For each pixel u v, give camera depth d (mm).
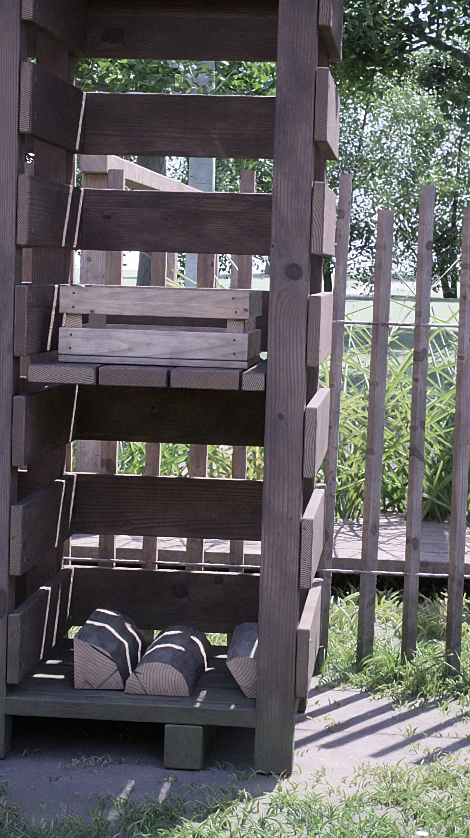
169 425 3327
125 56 3285
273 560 2843
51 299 3046
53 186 3025
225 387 2830
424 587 4636
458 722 3225
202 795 2733
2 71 2824
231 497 3327
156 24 3276
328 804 2671
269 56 3262
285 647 2852
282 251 2806
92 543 4520
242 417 3314
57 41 3074
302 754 2992
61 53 3234
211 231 3294
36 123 2867
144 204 3302
